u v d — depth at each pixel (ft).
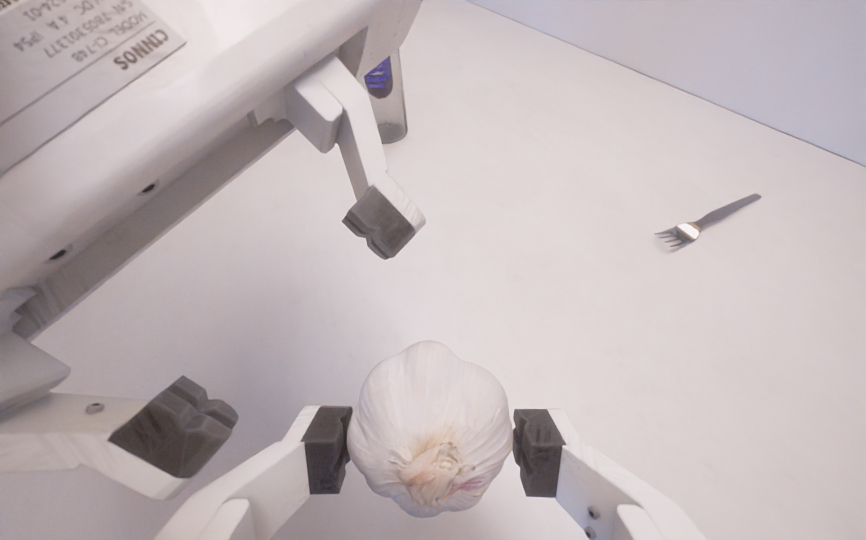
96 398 0.228
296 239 1.238
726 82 1.617
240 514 0.197
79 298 0.234
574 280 1.073
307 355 0.954
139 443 0.195
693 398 0.839
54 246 0.171
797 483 0.724
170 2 0.182
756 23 1.438
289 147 1.620
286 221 1.300
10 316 0.210
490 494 0.735
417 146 1.578
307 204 1.356
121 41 0.172
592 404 0.840
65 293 0.231
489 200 1.324
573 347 0.935
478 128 1.651
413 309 1.032
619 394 0.852
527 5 2.408
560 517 0.705
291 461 0.253
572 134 1.583
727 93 1.633
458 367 0.296
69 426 0.188
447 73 2.049
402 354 0.306
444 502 0.254
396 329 0.993
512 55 2.171
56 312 0.228
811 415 0.804
